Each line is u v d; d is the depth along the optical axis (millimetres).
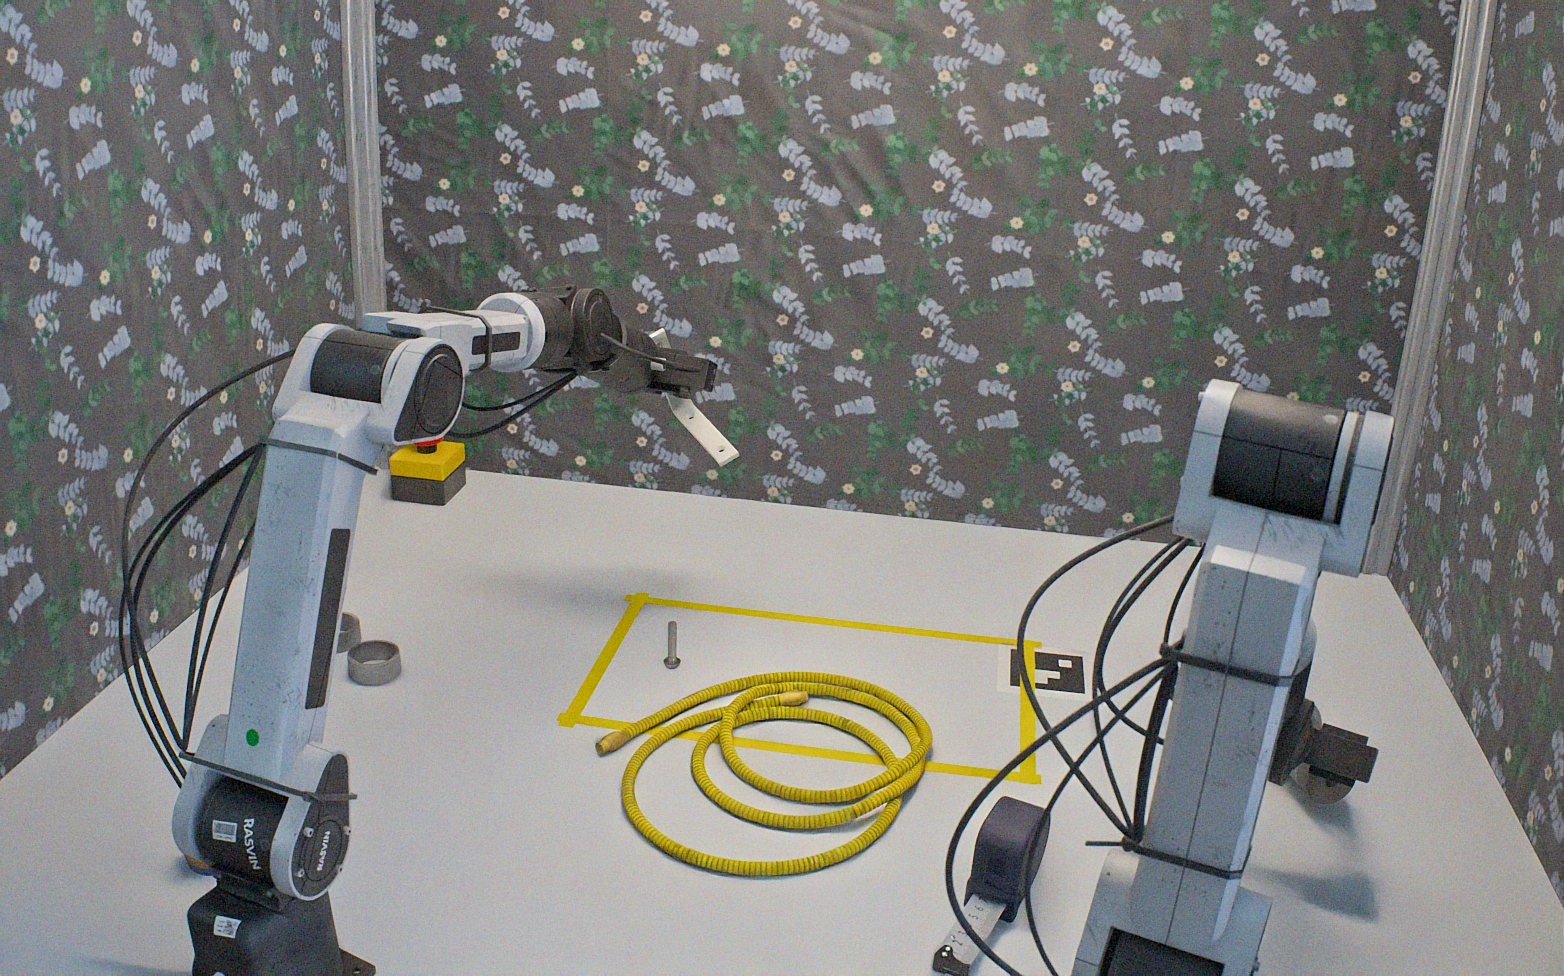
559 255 1484
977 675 1196
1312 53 1258
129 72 1042
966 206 1383
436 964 820
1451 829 978
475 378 1560
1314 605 1345
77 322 1018
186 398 1193
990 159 1360
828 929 872
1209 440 600
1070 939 866
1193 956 644
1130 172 1338
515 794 1000
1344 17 1239
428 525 1451
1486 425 1162
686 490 1564
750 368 1493
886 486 1516
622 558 1395
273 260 1325
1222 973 629
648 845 950
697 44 1370
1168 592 1365
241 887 737
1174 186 1335
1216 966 638
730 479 1548
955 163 1368
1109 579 1390
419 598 1291
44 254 966
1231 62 1278
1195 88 1294
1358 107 1269
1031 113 1335
